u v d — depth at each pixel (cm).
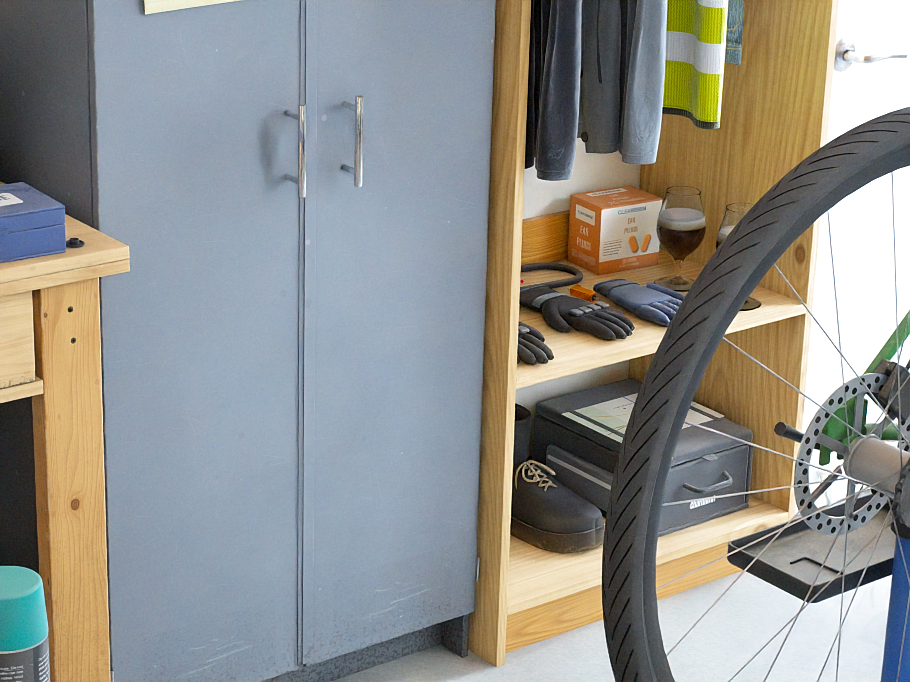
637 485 182.9
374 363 347.7
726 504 412.2
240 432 335.3
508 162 349.9
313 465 345.6
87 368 303.0
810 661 383.7
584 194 416.6
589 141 366.4
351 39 327.0
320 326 338.9
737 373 419.2
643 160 359.9
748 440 410.9
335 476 349.5
